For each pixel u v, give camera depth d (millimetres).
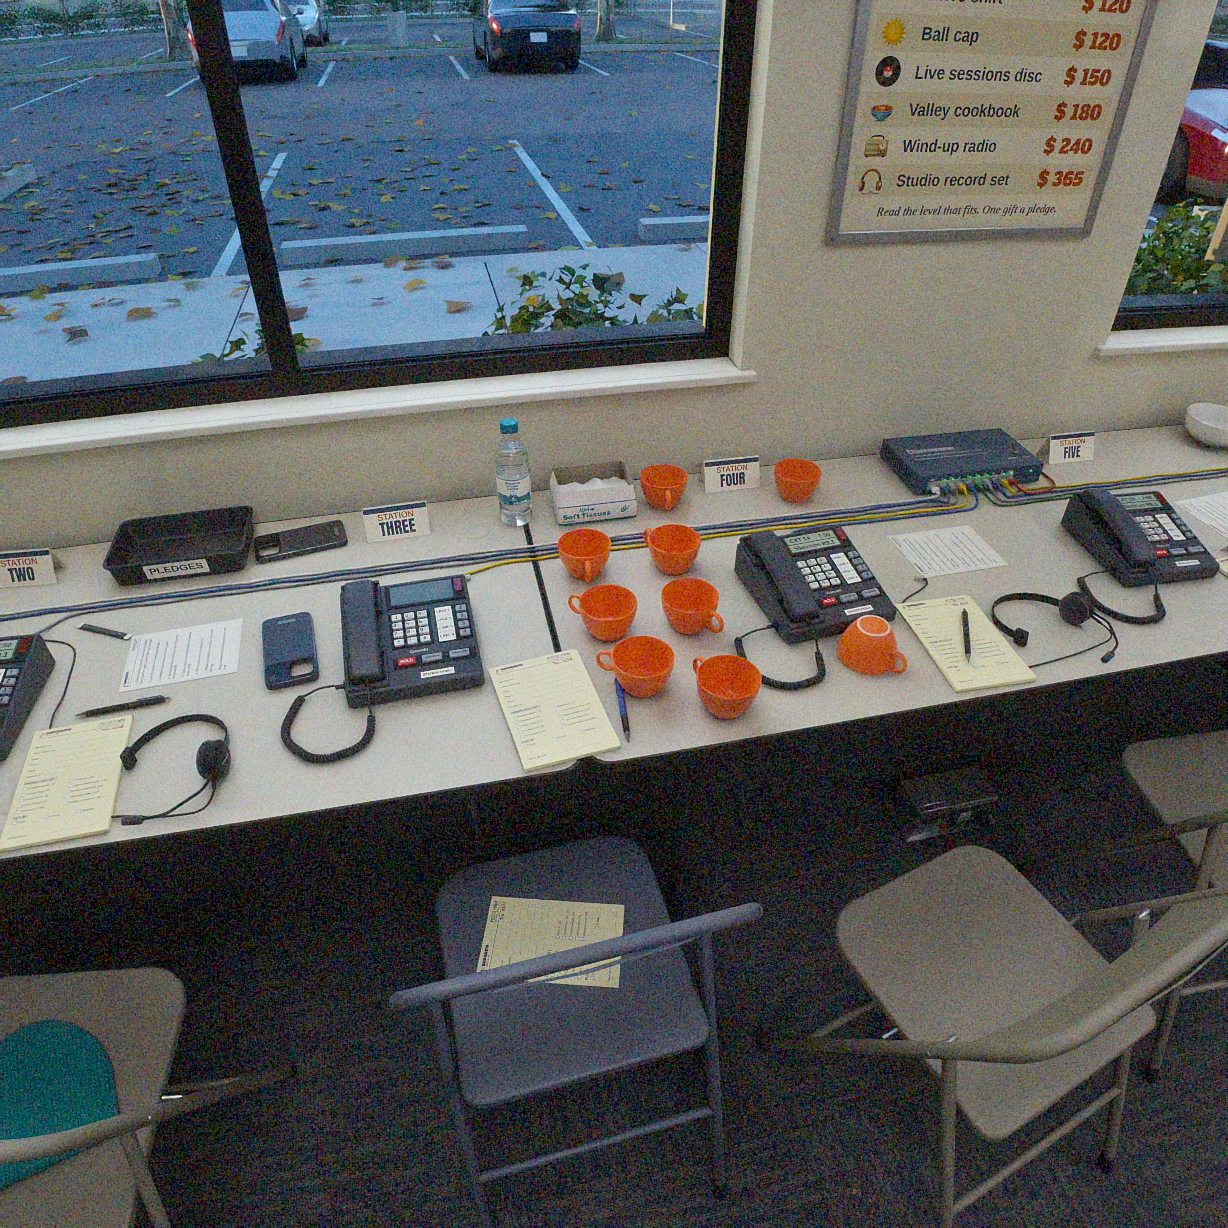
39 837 1051
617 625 1331
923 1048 1057
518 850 1931
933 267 1672
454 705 1259
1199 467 1863
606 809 2025
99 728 1203
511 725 1218
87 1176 1015
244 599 1457
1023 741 2199
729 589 1487
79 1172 1018
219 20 1236
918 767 2130
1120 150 1597
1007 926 1311
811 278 1631
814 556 1467
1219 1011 1616
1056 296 1775
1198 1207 1343
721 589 1487
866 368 1784
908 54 1402
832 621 1371
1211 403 2065
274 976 1681
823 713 1251
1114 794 2057
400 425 1631
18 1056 1122
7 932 1736
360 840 1947
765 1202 1372
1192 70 1523
